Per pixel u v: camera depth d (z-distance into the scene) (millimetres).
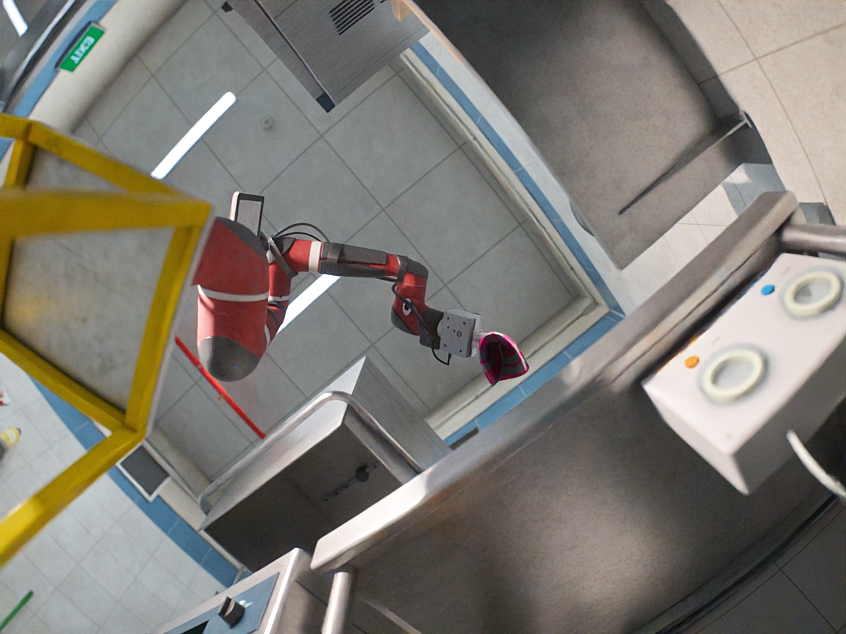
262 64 2294
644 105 561
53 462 1857
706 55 495
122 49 2102
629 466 604
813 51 322
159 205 308
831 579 503
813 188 465
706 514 632
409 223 2521
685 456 602
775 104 438
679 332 522
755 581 636
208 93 2326
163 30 2212
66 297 424
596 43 541
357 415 1173
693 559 657
